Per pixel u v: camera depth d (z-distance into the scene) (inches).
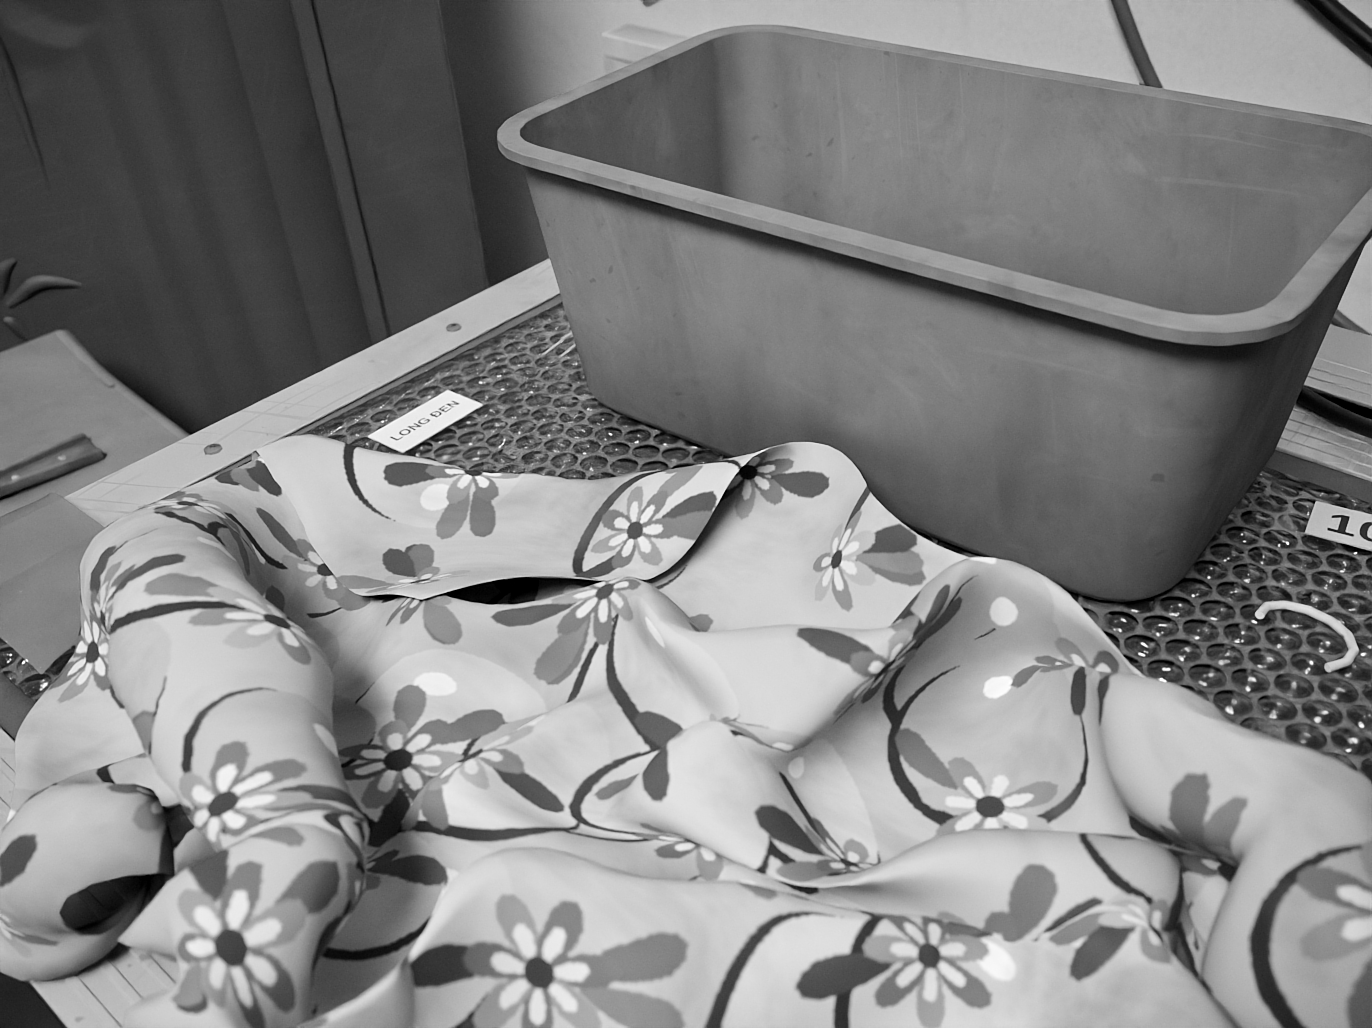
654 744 12.59
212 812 10.38
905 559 13.43
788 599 14.86
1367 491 16.69
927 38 31.74
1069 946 10.01
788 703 11.50
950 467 14.87
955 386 14.06
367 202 34.31
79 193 32.93
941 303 13.47
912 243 19.67
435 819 11.65
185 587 11.97
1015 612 12.98
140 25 31.03
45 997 11.56
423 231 35.18
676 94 19.13
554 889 9.89
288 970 9.39
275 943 9.34
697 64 19.32
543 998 9.95
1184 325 11.70
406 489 16.76
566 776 12.30
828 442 15.96
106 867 10.72
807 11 33.72
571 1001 9.94
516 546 16.18
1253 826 9.51
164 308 35.24
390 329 36.62
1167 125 16.56
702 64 19.41
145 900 11.84
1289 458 17.37
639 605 12.93
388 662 13.50
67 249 33.65
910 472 15.35
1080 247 18.00
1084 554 14.37
